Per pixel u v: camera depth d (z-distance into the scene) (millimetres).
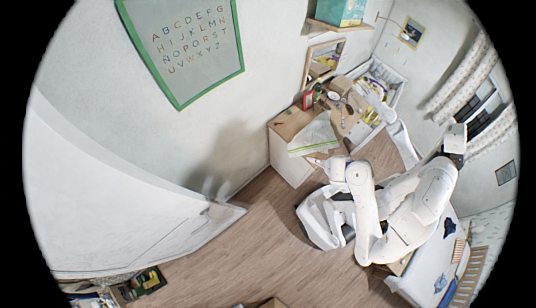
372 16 725
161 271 1117
